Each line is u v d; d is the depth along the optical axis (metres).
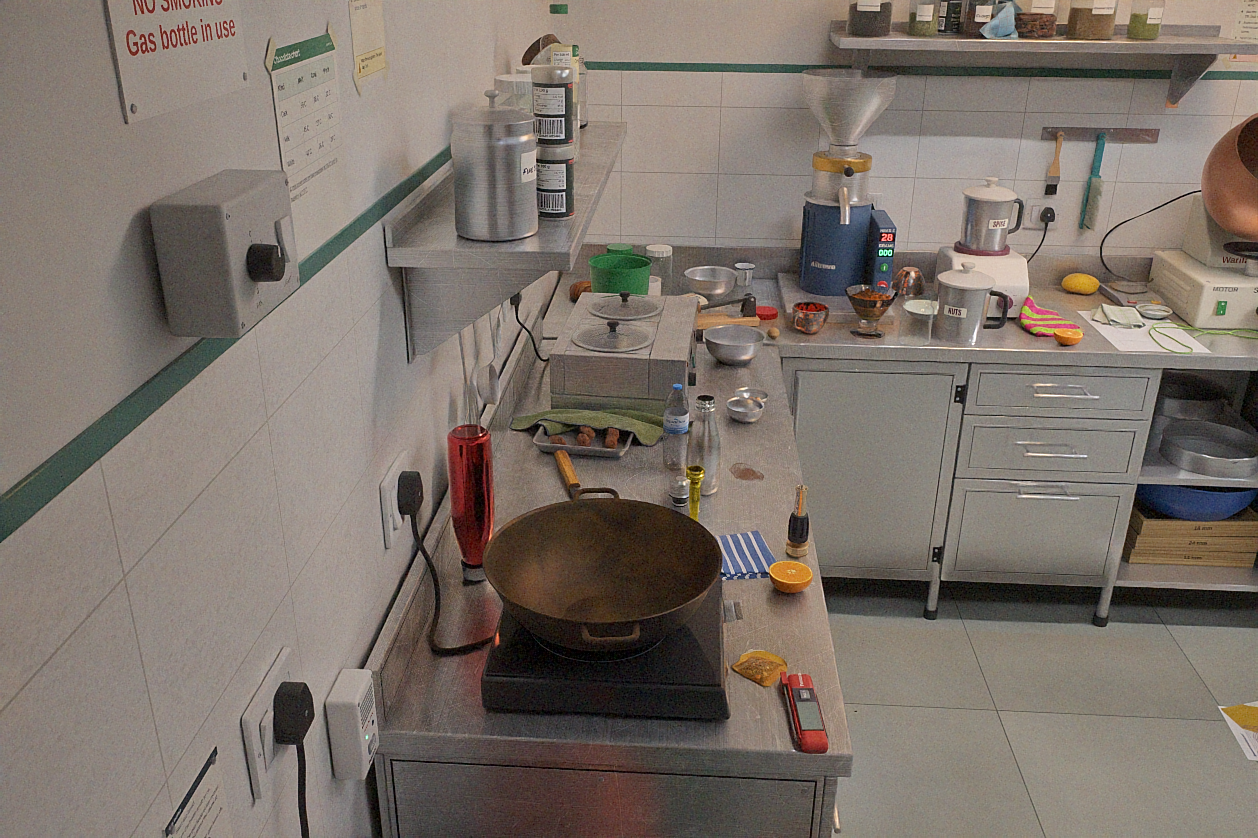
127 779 0.849
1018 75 3.180
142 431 0.854
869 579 3.458
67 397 0.760
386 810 1.510
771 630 1.675
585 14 3.193
